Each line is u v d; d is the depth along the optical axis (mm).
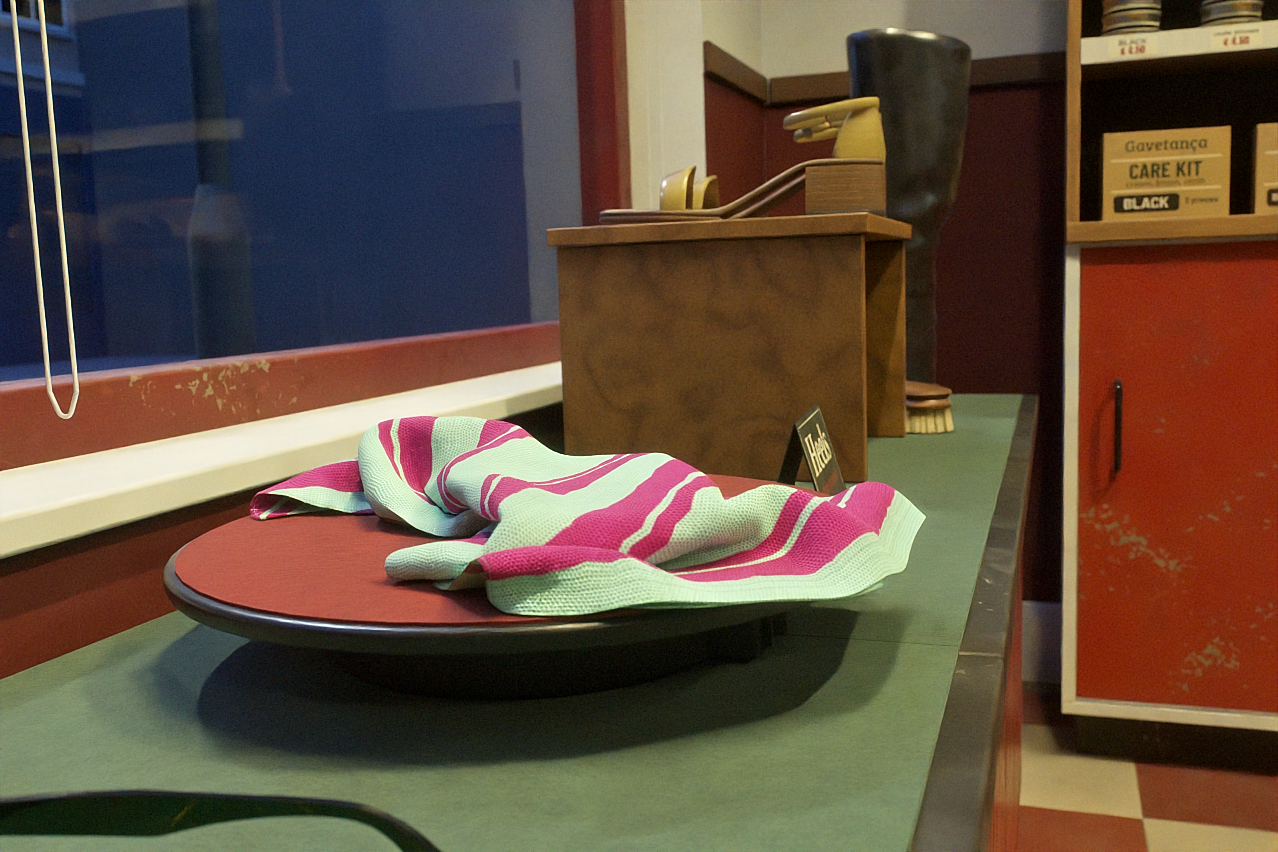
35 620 595
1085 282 1622
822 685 497
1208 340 1580
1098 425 1639
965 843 363
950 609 602
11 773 434
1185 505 1615
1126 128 1855
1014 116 1933
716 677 512
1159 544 1632
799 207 2068
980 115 1950
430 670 492
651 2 1724
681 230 986
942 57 1409
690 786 403
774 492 493
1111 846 1467
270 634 440
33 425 734
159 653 574
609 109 1708
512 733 456
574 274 1029
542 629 418
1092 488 1652
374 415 944
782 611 457
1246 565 1599
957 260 1991
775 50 2048
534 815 385
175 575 513
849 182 1018
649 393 1020
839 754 426
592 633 420
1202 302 1577
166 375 843
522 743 446
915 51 1404
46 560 601
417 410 971
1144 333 1605
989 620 591
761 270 974
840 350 960
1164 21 1819
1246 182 1809
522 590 427
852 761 419
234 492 722
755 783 404
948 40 1409
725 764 420
